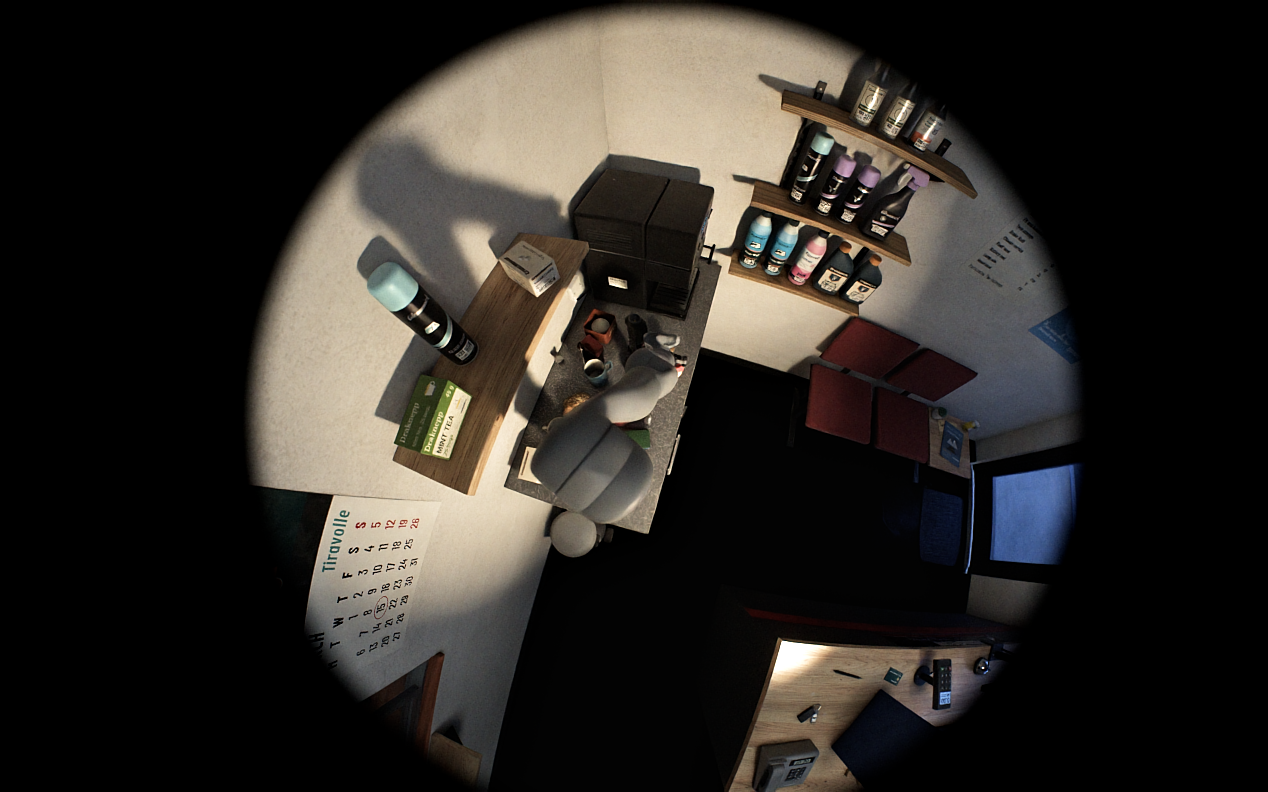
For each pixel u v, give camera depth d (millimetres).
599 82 622
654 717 1401
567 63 471
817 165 671
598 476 237
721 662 1166
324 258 240
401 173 292
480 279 562
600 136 777
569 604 1591
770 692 729
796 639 812
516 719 1328
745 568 1711
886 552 1765
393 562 477
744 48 480
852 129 505
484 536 859
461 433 475
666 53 532
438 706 644
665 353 646
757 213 985
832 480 1902
